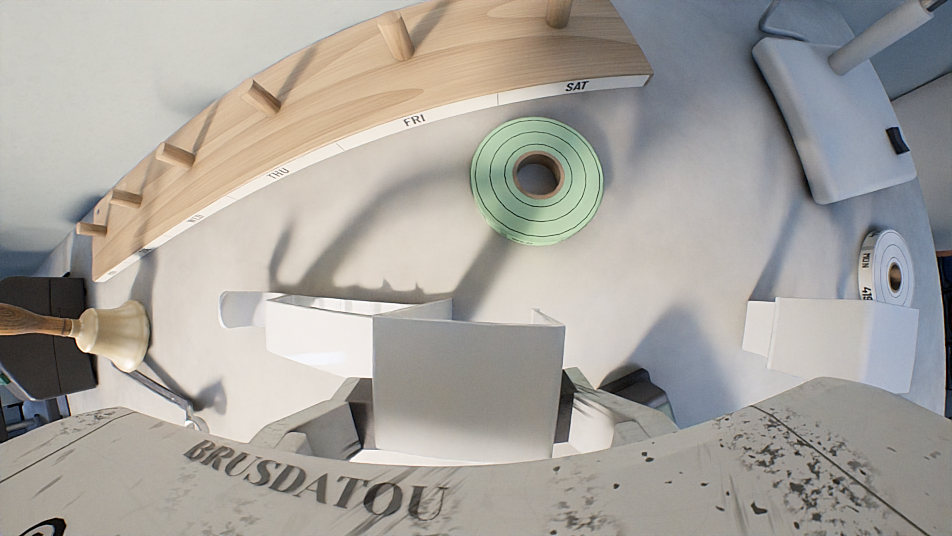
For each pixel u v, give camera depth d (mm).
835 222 140
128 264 209
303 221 184
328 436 65
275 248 185
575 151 153
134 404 205
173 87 168
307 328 109
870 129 112
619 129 165
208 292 192
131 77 133
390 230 176
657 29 164
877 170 110
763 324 132
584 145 153
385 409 64
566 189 153
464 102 163
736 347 149
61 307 188
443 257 172
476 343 62
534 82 156
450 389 62
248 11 141
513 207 155
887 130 107
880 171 110
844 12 150
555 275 165
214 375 188
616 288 161
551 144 155
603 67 152
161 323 200
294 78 175
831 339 62
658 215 160
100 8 77
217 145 181
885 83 267
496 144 158
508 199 156
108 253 201
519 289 167
